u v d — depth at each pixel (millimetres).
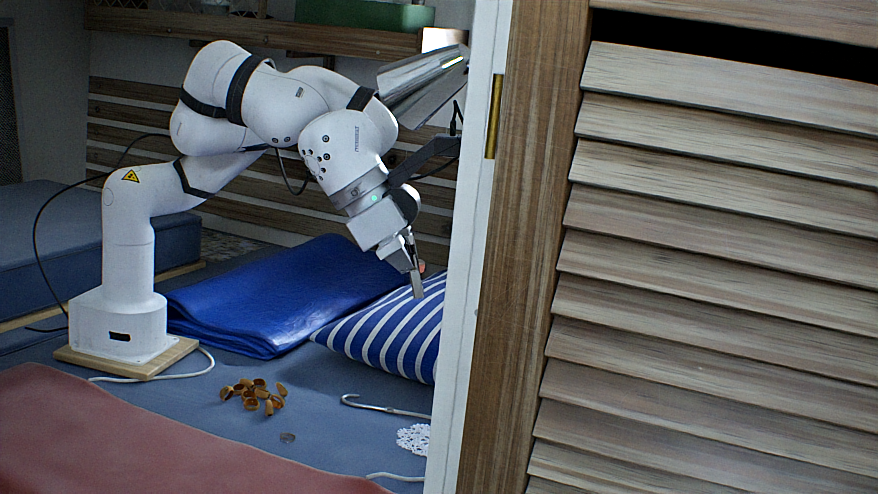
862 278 582
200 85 1225
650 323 651
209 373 1437
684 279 637
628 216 648
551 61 647
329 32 1835
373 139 1143
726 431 640
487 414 717
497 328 701
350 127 1126
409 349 1440
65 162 2395
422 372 1429
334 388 1438
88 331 1399
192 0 2224
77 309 1408
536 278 681
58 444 1148
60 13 2267
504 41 678
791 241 605
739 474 642
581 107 650
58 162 2372
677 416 655
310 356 1554
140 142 2361
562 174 659
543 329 685
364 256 2051
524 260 682
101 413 1251
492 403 714
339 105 1184
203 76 1214
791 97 587
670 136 623
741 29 1129
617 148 649
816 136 589
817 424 620
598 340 675
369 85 2061
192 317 1558
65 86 2339
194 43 2031
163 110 2313
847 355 599
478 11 682
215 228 2311
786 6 573
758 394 626
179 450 1182
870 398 599
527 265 682
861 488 610
